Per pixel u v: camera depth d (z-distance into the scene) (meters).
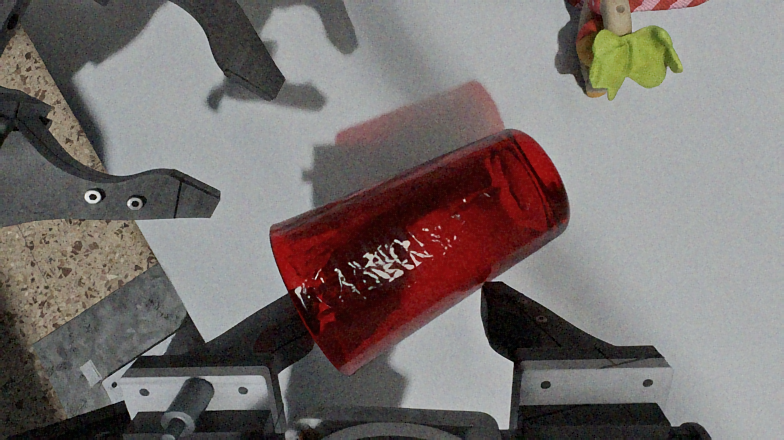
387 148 0.362
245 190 0.364
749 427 0.316
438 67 0.370
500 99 0.362
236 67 0.161
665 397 0.130
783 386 0.319
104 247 1.211
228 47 0.158
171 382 0.130
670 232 0.339
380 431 0.102
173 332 0.688
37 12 0.400
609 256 0.339
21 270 1.216
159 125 0.377
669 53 0.286
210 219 0.363
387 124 0.365
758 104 0.349
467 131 0.360
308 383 0.339
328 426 0.112
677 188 0.343
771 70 0.352
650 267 0.336
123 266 1.200
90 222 1.224
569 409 0.130
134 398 0.132
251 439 0.127
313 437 0.116
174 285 0.356
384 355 0.339
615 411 0.129
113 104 0.383
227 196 0.365
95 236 1.217
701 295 0.331
